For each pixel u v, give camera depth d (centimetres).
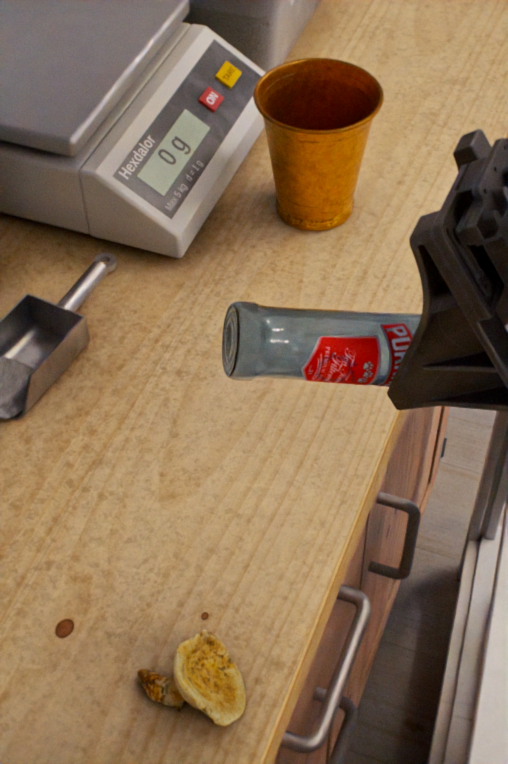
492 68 112.3
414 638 169.1
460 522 182.9
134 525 76.4
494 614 74.8
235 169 99.8
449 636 169.2
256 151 103.9
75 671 69.3
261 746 65.9
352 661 81.2
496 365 49.0
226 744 66.0
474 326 48.1
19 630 71.2
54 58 95.1
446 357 52.2
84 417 82.9
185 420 82.5
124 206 90.5
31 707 67.7
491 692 71.1
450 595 173.9
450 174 101.1
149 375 85.5
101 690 68.4
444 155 103.0
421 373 53.6
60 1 101.3
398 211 97.8
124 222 91.9
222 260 94.0
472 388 52.9
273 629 71.0
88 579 73.6
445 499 186.0
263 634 70.7
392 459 109.2
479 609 155.5
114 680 68.8
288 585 73.1
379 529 119.7
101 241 95.9
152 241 92.4
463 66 112.6
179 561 74.4
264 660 69.5
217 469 79.4
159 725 66.8
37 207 94.6
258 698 67.9
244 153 101.1
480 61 113.1
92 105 90.5
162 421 82.5
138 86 97.0
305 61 92.5
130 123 93.4
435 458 163.7
